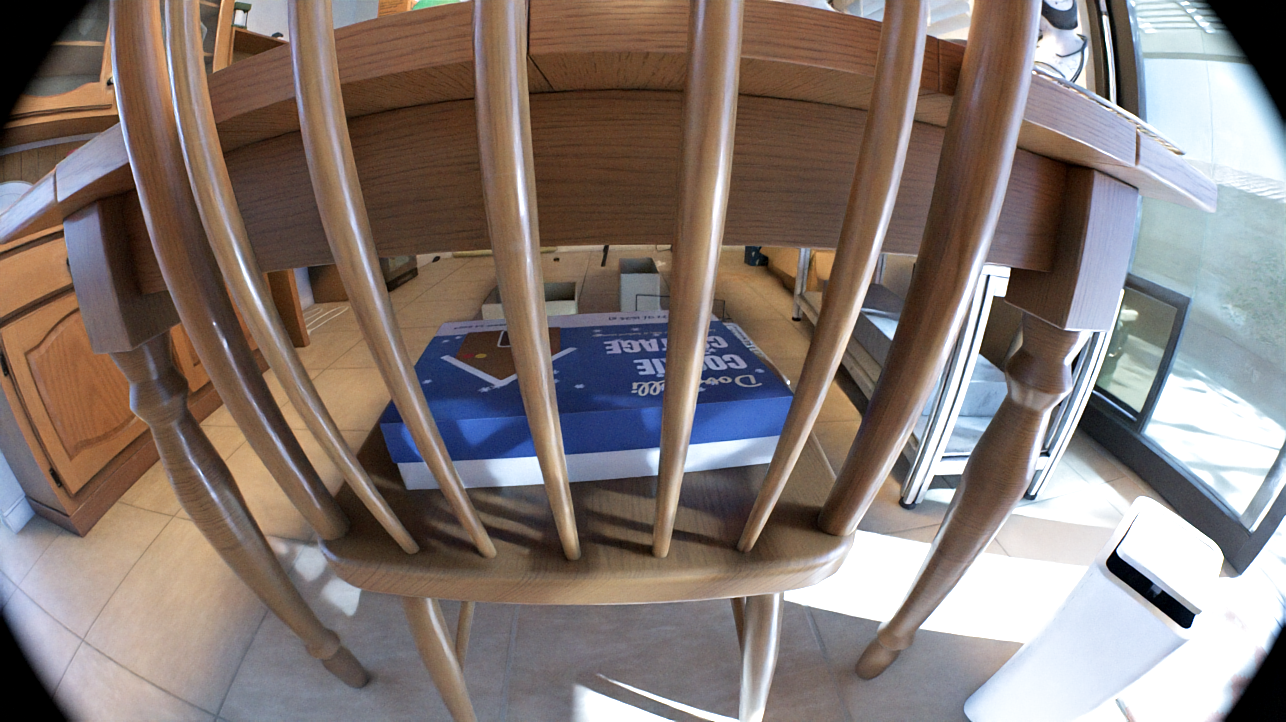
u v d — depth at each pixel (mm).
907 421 216
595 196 229
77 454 594
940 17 1311
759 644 355
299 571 686
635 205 233
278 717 398
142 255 208
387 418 292
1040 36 555
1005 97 118
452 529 280
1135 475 867
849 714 479
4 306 348
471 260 3473
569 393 330
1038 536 750
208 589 583
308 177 207
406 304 2348
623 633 644
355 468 202
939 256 169
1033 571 665
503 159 111
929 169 227
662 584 253
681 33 130
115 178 134
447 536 274
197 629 491
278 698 429
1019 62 108
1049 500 850
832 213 239
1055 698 303
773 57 134
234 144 178
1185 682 281
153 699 316
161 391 257
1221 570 457
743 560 261
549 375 167
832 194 234
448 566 250
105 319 201
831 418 1259
